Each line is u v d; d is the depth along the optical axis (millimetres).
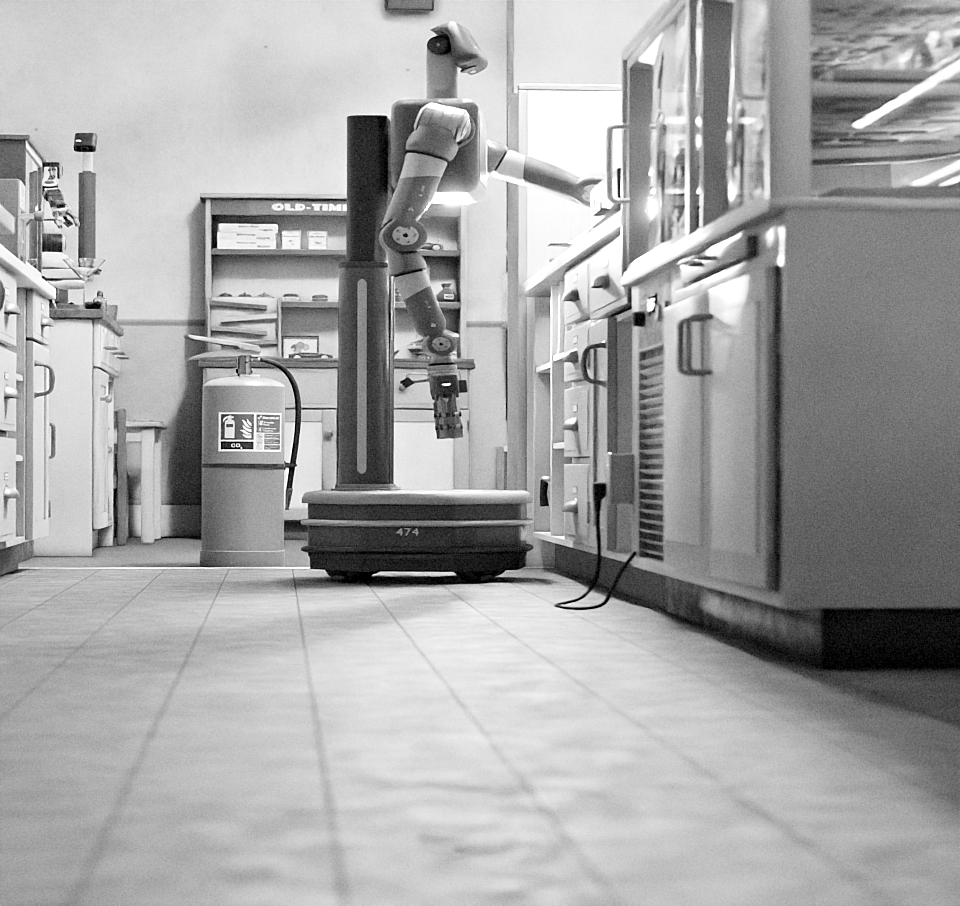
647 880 1643
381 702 2887
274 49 9791
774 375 3377
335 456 9342
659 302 4434
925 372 3359
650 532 4593
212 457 6783
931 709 2811
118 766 2266
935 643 3378
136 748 2411
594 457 5334
